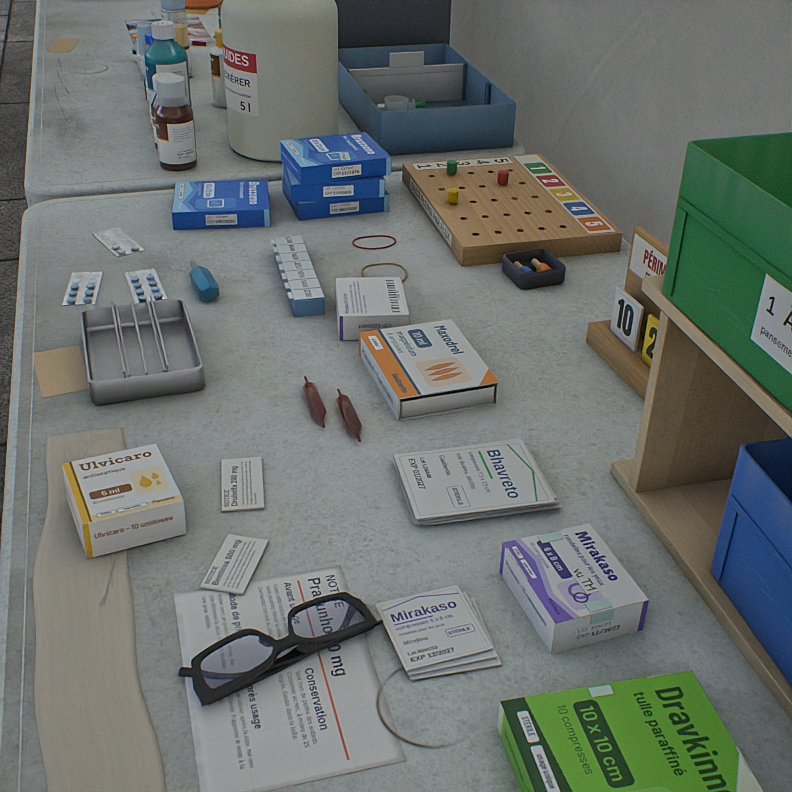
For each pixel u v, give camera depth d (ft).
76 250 4.220
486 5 6.680
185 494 2.914
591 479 3.014
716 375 2.745
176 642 2.448
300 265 3.985
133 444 3.108
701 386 2.752
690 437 2.842
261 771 2.153
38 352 3.540
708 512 2.836
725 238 2.296
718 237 2.331
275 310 3.830
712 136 4.419
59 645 2.430
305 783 2.132
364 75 5.750
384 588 2.616
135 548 2.721
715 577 2.602
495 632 2.498
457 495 2.875
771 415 2.218
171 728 2.240
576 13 5.490
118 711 2.273
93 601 2.553
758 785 2.053
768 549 2.338
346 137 4.702
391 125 5.121
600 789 2.038
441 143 5.244
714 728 2.169
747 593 2.458
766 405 2.231
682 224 2.459
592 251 4.289
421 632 2.461
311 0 4.791
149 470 2.807
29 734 2.218
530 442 3.162
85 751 2.183
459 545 2.759
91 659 2.396
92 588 2.591
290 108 4.942
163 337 3.620
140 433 3.156
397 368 3.341
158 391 3.307
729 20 4.194
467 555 2.727
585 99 5.524
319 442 3.138
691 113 4.556
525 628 2.511
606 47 5.227
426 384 3.264
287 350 3.589
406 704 2.309
